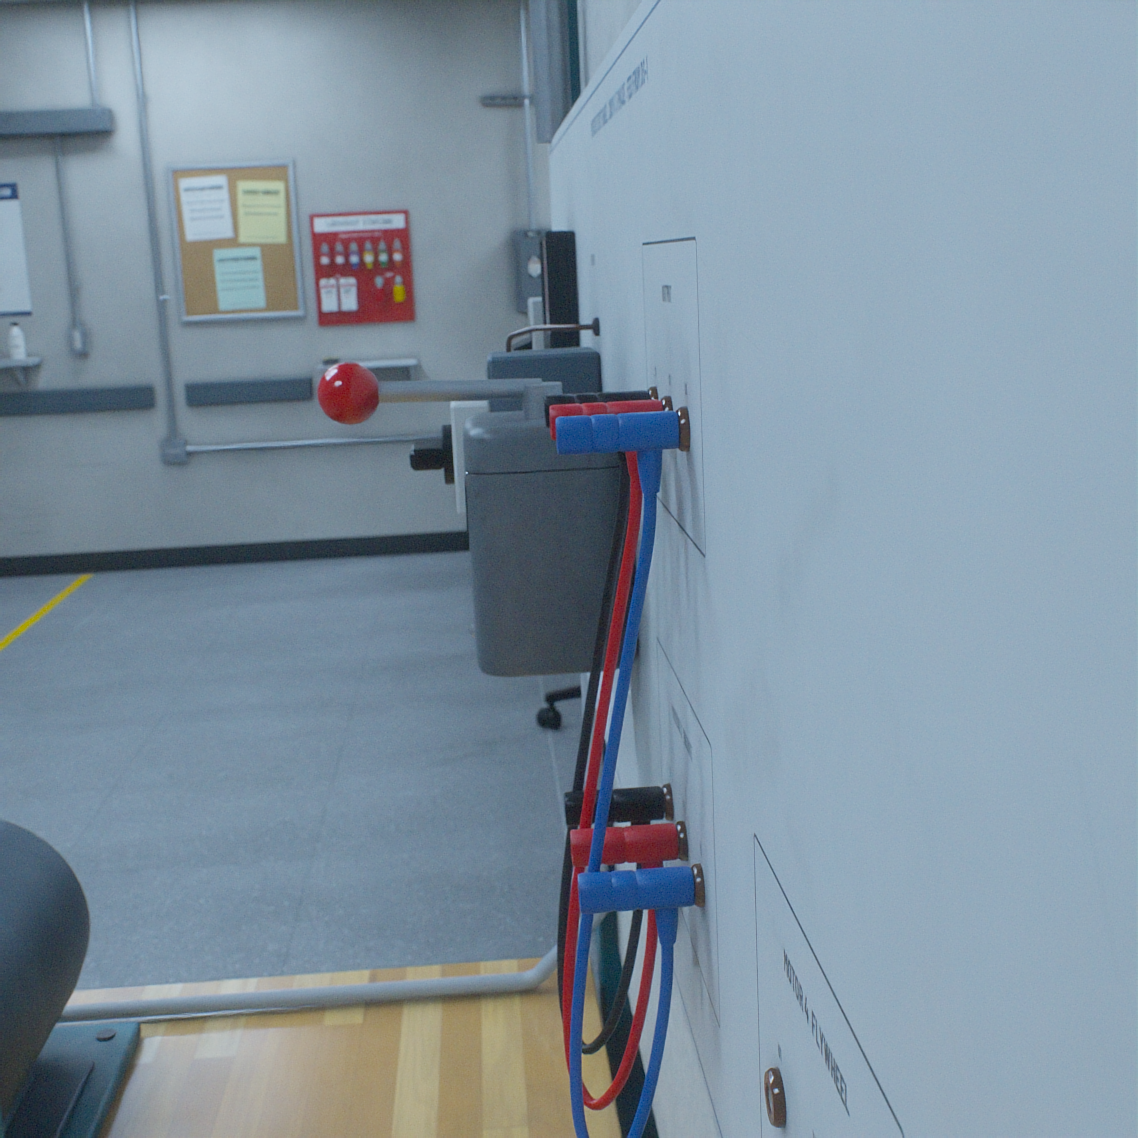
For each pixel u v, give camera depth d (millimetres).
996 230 159
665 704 498
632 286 524
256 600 6585
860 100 210
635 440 401
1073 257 139
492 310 7275
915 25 183
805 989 287
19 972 892
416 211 7166
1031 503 153
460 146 7122
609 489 558
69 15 6910
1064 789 149
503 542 559
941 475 183
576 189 765
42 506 7325
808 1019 286
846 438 229
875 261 207
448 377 7323
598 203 641
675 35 385
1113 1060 141
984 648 171
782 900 306
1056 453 146
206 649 5763
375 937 3211
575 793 496
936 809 193
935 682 190
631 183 508
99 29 6929
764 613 307
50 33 6919
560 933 509
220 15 6948
